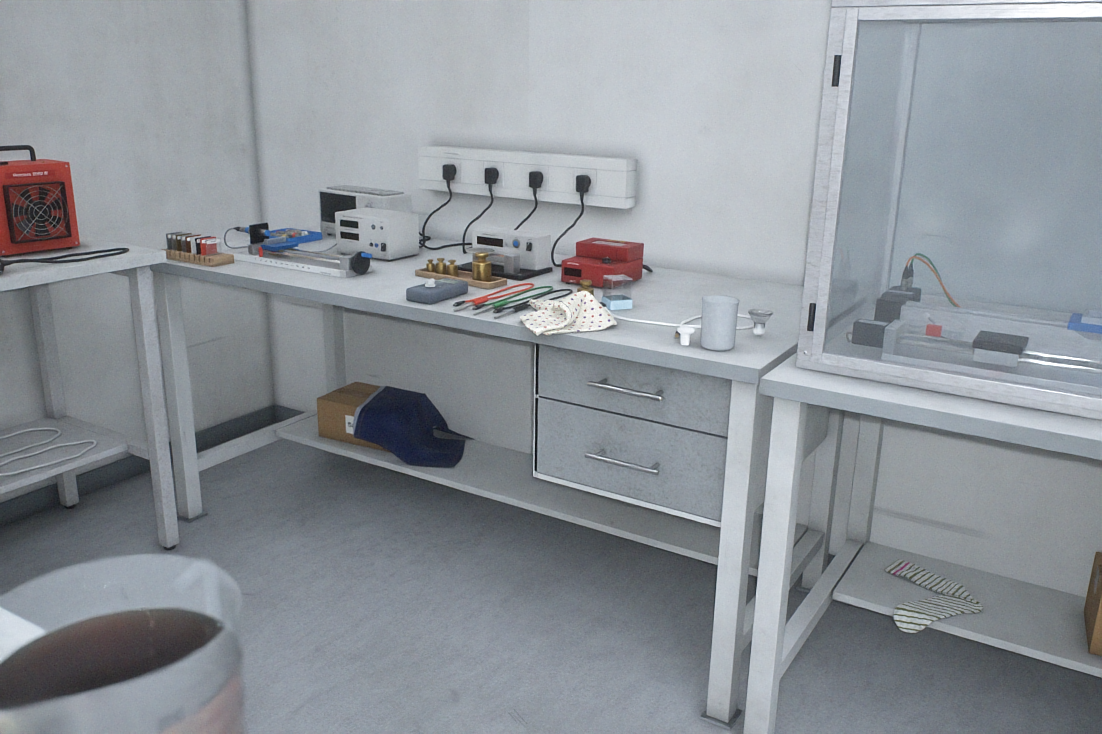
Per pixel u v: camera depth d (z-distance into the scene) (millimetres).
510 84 2785
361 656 2237
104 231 2961
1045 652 1984
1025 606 2155
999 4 1460
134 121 2984
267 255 2616
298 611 2417
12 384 2797
